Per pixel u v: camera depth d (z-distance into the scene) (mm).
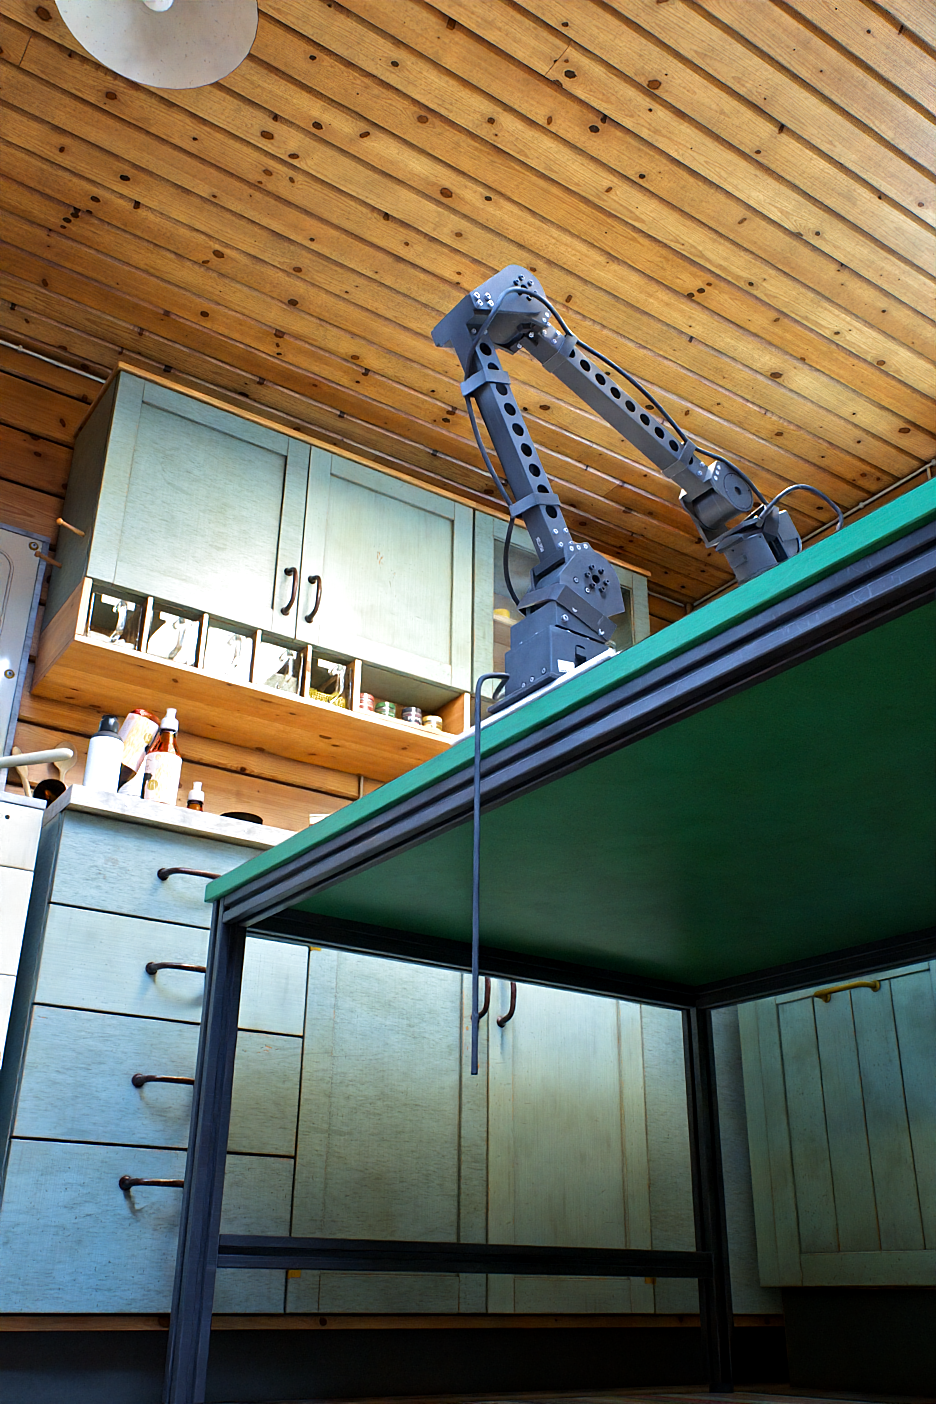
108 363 2981
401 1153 2129
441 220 2578
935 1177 2131
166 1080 1895
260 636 2664
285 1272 1937
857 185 2490
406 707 3007
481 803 1409
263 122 2367
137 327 2879
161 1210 1865
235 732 2808
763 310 2806
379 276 2721
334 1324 1972
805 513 3527
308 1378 1969
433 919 1972
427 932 2042
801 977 2172
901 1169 2189
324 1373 1986
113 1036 1916
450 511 3115
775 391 3055
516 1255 1944
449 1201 2148
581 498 3469
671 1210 2399
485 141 2412
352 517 2936
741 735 1323
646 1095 2464
